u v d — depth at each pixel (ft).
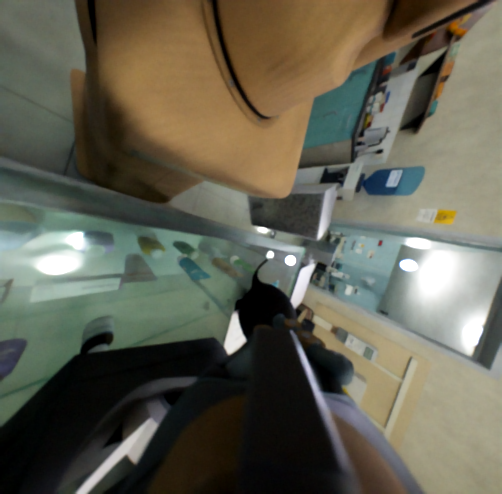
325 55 0.273
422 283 9.848
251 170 0.577
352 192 4.236
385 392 3.542
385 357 3.666
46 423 0.176
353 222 4.783
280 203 3.901
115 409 0.235
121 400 0.237
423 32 0.238
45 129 1.667
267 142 0.565
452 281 7.310
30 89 1.534
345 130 4.152
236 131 0.441
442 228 3.535
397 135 4.518
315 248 10.309
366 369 3.842
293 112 0.648
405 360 3.446
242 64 0.331
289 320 0.388
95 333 0.728
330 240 21.979
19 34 1.413
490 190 3.198
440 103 4.026
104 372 0.253
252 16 0.264
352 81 4.329
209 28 0.299
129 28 0.238
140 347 0.347
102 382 0.238
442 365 3.128
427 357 3.278
